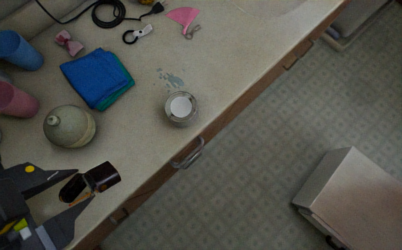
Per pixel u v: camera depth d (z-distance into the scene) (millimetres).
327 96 1373
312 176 1209
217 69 565
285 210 1209
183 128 526
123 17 586
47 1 542
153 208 1212
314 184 1125
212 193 1231
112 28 595
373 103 1362
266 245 1166
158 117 533
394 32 1487
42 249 249
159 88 552
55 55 575
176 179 1250
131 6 612
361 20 1264
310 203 1025
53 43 583
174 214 1204
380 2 1131
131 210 957
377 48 1457
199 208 1211
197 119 532
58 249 254
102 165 346
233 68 565
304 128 1323
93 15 595
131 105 541
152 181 701
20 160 508
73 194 328
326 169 1132
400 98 1370
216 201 1220
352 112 1348
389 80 1400
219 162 1273
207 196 1227
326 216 998
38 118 532
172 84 554
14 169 270
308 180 1215
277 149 1292
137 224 1191
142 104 541
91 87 527
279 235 1178
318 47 1459
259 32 592
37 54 545
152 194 1137
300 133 1315
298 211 1150
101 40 586
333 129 1321
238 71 563
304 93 1378
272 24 598
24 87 552
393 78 1403
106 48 580
